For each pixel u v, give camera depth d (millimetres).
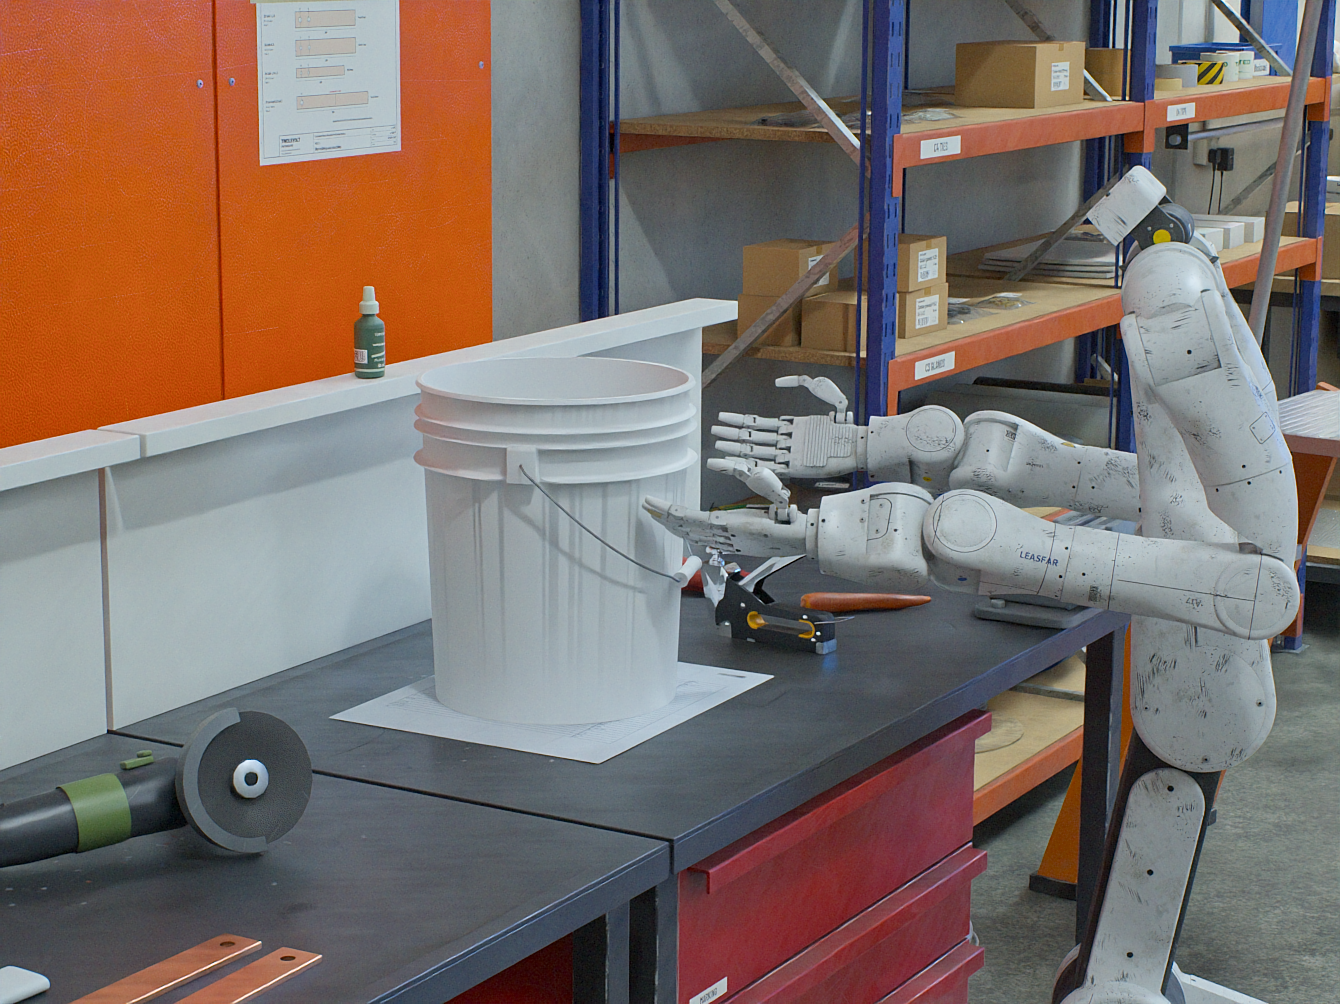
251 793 2580
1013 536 2869
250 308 3502
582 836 2644
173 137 3343
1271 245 4757
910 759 3098
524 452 2927
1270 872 5304
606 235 4979
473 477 2957
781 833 2844
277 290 3545
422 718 3031
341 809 2720
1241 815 5645
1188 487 3050
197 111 3375
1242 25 6742
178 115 3346
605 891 2538
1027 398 6225
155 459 2992
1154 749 3070
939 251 5102
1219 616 2838
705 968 2790
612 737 2964
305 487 3224
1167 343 2803
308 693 3130
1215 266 3114
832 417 3420
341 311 3665
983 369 6608
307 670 3227
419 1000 2296
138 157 3293
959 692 3179
